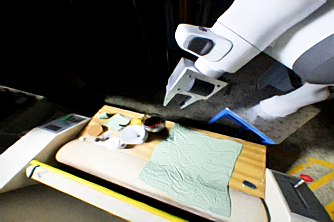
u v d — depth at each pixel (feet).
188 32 0.398
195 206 1.301
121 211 1.182
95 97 6.124
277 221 1.180
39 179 1.391
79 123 1.918
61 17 7.109
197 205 1.299
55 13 6.801
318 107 5.444
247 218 1.223
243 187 1.472
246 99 2.312
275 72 4.693
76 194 1.290
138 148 1.778
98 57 8.209
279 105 1.868
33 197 1.601
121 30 9.621
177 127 1.956
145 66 7.503
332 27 0.340
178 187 1.389
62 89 6.515
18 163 1.423
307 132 4.780
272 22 0.361
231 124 5.064
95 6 4.106
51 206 1.538
